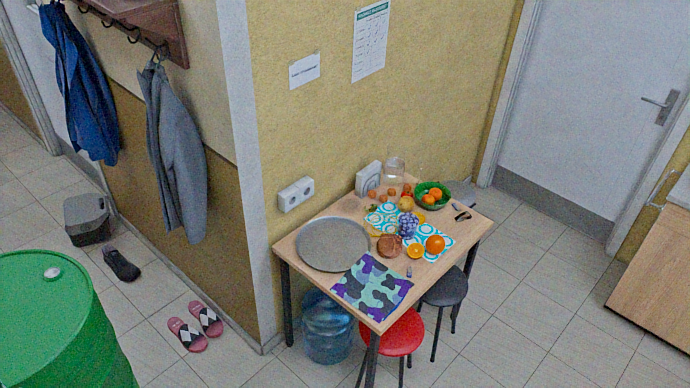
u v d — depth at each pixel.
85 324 1.684
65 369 1.644
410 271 2.056
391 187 2.461
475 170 3.620
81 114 2.291
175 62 1.705
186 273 2.841
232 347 2.622
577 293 2.964
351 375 2.528
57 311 1.716
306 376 2.517
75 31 2.126
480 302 2.893
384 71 2.196
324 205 2.351
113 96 2.313
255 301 2.302
